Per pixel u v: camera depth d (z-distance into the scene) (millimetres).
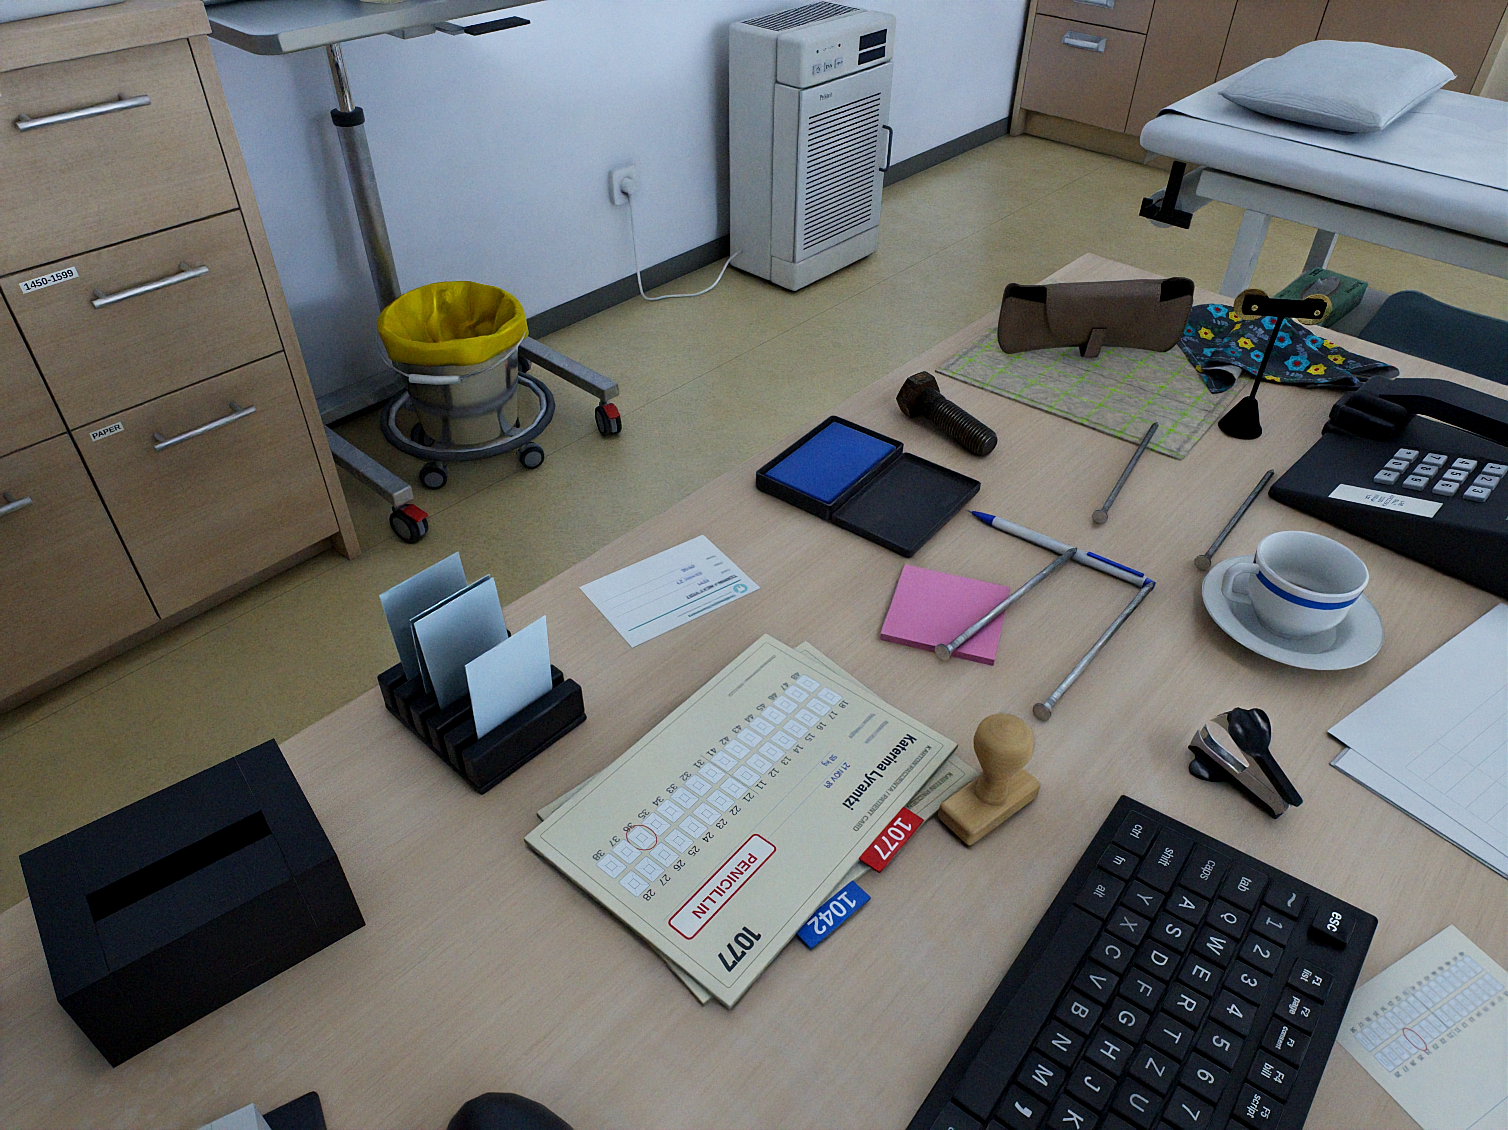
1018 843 579
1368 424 864
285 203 1958
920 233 3080
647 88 2475
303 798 522
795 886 548
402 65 2008
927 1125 456
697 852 563
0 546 1445
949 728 643
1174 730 644
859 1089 477
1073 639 704
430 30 1625
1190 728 645
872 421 912
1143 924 523
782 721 635
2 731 1588
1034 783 590
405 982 514
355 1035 493
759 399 2352
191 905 476
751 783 599
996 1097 459
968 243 3028
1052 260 2943
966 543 783
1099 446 885
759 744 621
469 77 2123
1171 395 946
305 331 2102
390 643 1742
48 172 1294
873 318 2661
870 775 604
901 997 510
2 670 1522
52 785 1512
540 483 2096
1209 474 855
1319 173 1799
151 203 1395
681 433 2242
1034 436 896
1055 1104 461
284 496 1743
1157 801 602
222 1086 475
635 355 2501
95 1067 481
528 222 2390
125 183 1362
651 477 2116
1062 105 3582
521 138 2278
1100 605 731
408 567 1893
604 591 736
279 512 1749
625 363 2471
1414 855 576
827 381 2416
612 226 2584
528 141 2295
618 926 538
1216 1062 468
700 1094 474
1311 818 594
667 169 2636
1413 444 863
